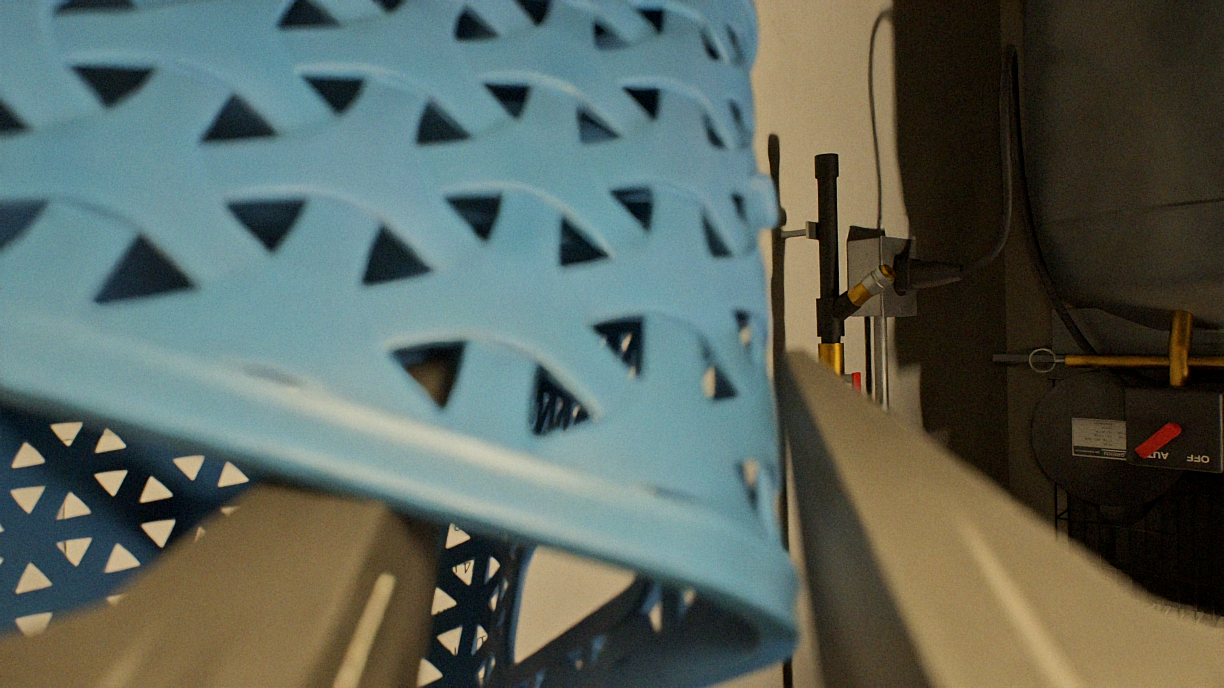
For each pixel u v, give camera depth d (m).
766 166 0.947
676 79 0.112
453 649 0.619
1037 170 1.049
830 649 0.072
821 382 0.084
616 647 0.130
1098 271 0.955
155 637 0.052
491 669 0.220
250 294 0.069
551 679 0.159
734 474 0.079
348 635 0.057
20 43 0.076
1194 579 1.145
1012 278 1.543
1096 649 0.050
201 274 0.070
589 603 0.730
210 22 0.086
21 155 0.069
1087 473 1.034
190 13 0.086
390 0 0.151
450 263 0.081
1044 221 1.033
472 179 0.087
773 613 0.074
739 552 0.073
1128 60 0.895
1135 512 1.066
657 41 0.116
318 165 0.080
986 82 1.484
